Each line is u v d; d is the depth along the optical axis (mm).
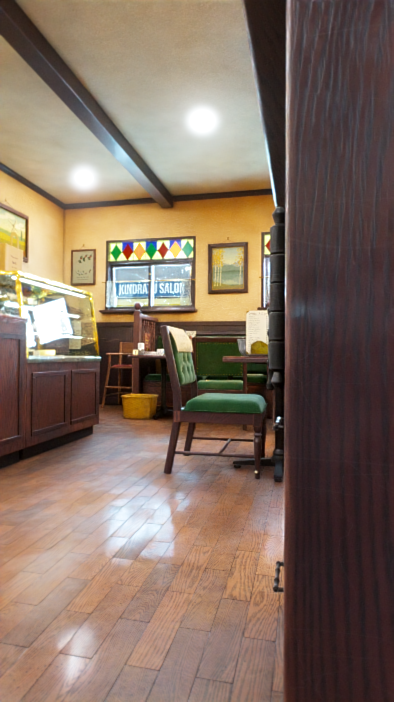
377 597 156
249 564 1377
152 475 2383
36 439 2779
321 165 163
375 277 158
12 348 2543
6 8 2416
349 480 159
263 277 5241
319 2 164
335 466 160
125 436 3509
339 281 161
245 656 956
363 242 159
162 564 1372
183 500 1977
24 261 5029
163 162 4573
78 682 876
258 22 240
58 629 1044
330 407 161
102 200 5717
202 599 1178
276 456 2488
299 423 163
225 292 5373
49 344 4678
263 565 1371
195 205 5505
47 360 2874
